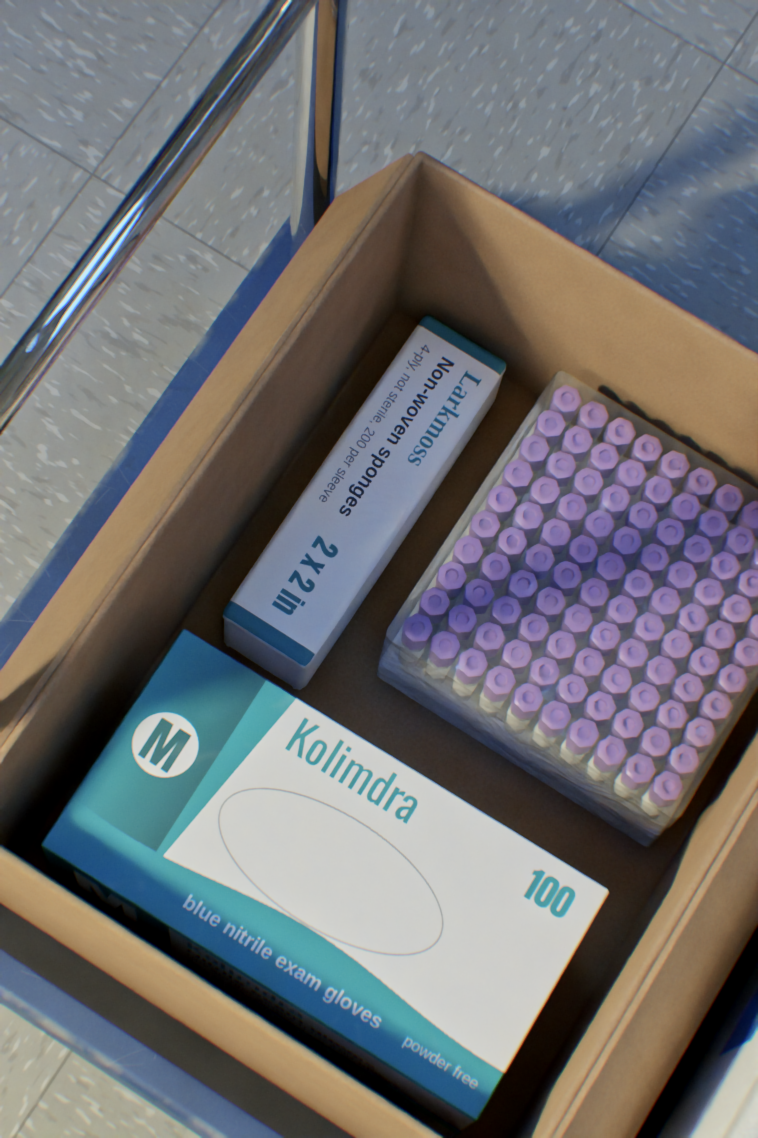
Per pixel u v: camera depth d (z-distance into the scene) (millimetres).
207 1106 1222
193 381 1337
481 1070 1099
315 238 1233
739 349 1153
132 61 1578
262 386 1133
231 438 1130
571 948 1118
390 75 1587
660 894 1203
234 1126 1220
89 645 1101
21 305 1523
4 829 1164
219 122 1033
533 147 1577
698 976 1115
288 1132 1217
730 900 1110
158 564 1141
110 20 1586
